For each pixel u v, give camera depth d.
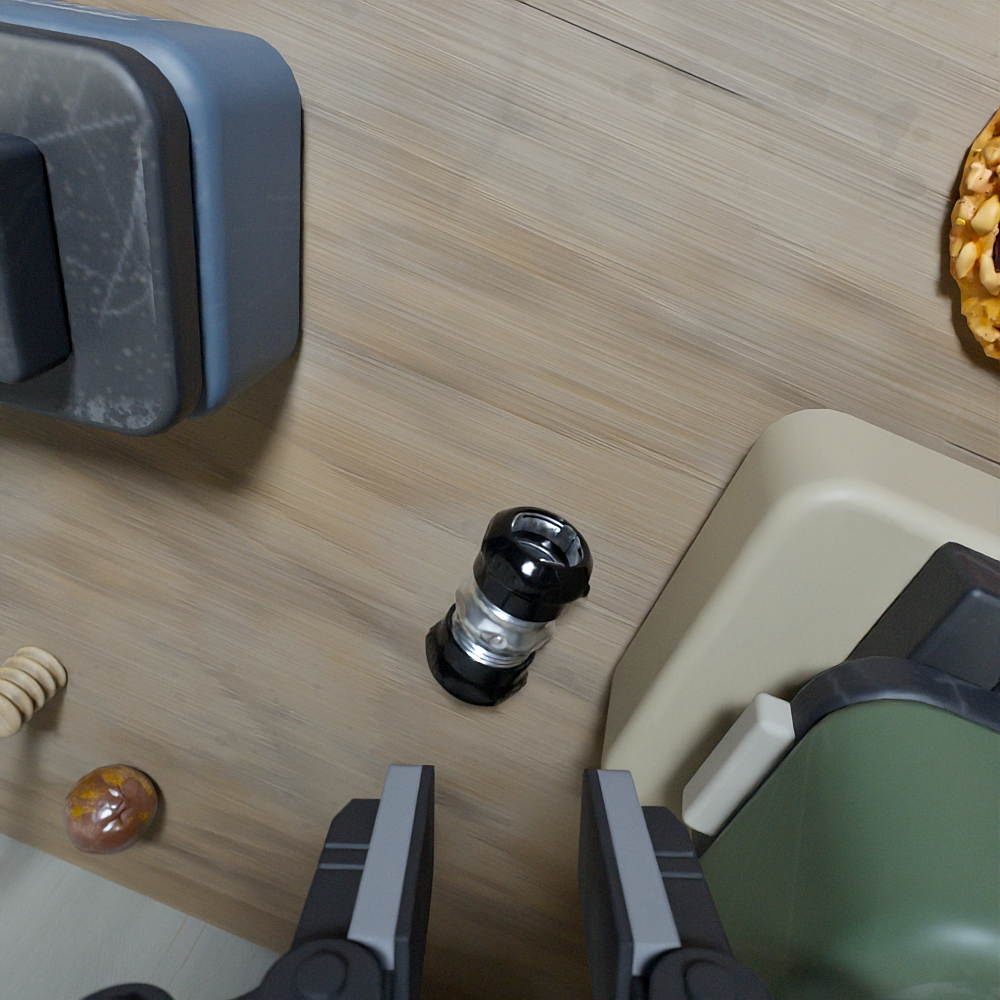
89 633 0.273
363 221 0.184
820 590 0.154
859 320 0.171
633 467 0.199
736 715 0.173
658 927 0.089
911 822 0.105
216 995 0.333
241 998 0.083
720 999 0.077
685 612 0.177
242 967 0.345
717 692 0.171
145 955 0.336
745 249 0.169
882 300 0.168
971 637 0.133
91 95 0.126
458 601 0.206
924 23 0.144
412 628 0.241
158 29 0.138
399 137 0.173
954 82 0.148
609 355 0.187
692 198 0.166
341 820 0.112
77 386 0.155
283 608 0.248
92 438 0.231
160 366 0.148
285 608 0.248
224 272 0.154
